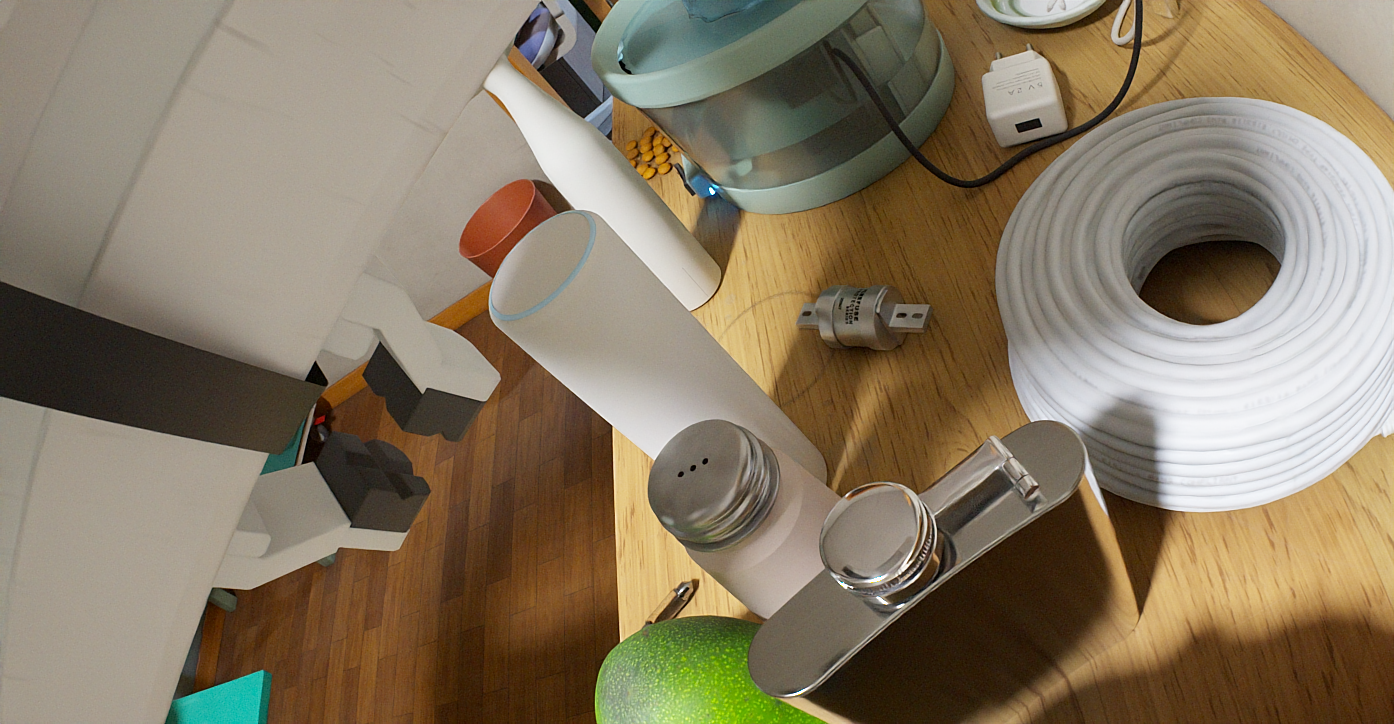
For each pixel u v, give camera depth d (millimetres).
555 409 1855
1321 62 331
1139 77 395
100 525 91
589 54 2602
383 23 88
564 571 1561
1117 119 314
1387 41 265
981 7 462
